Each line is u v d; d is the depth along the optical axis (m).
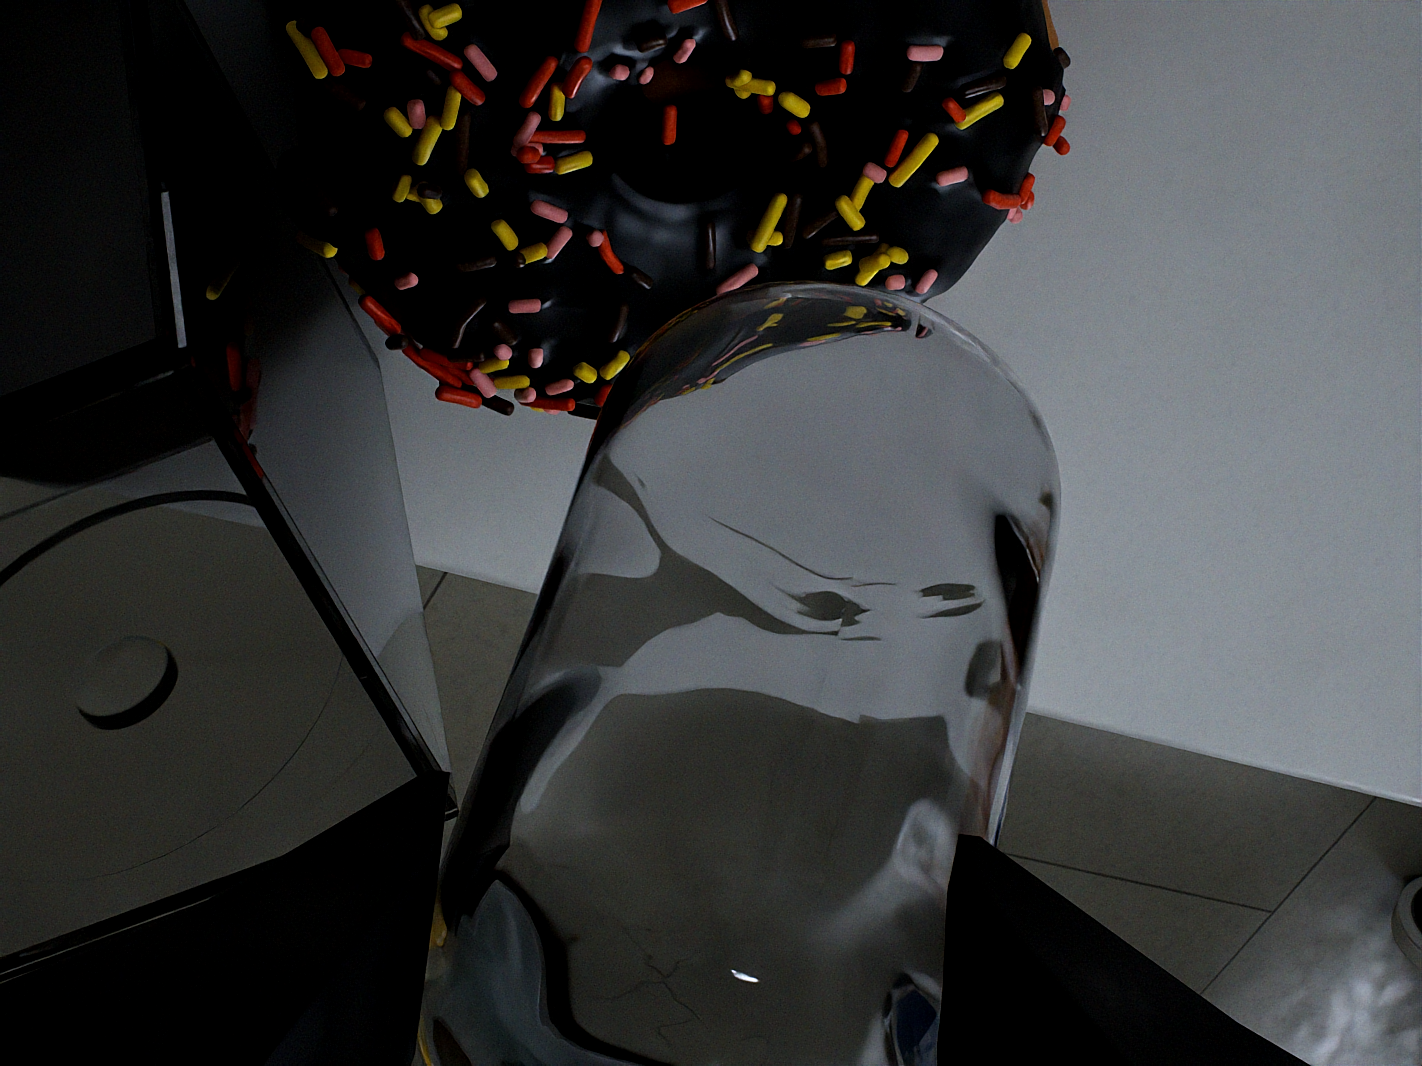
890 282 0.405
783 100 0.385
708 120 0.402
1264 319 0.467
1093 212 0.448
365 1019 0.209
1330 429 0.485
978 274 0.452
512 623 1.796
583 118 0.384
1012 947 0.220
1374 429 0.486
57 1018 0.180
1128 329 0.464
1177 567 0.499
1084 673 0.512
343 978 0.198
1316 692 0.525
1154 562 0.498
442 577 1.763
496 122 0.380
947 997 0.239
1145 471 0.484
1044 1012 0.212
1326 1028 2.189
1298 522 0.497
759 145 0.398
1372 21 0.434
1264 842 2.042
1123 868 2.035
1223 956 2.115
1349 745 0.535
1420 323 0.473
